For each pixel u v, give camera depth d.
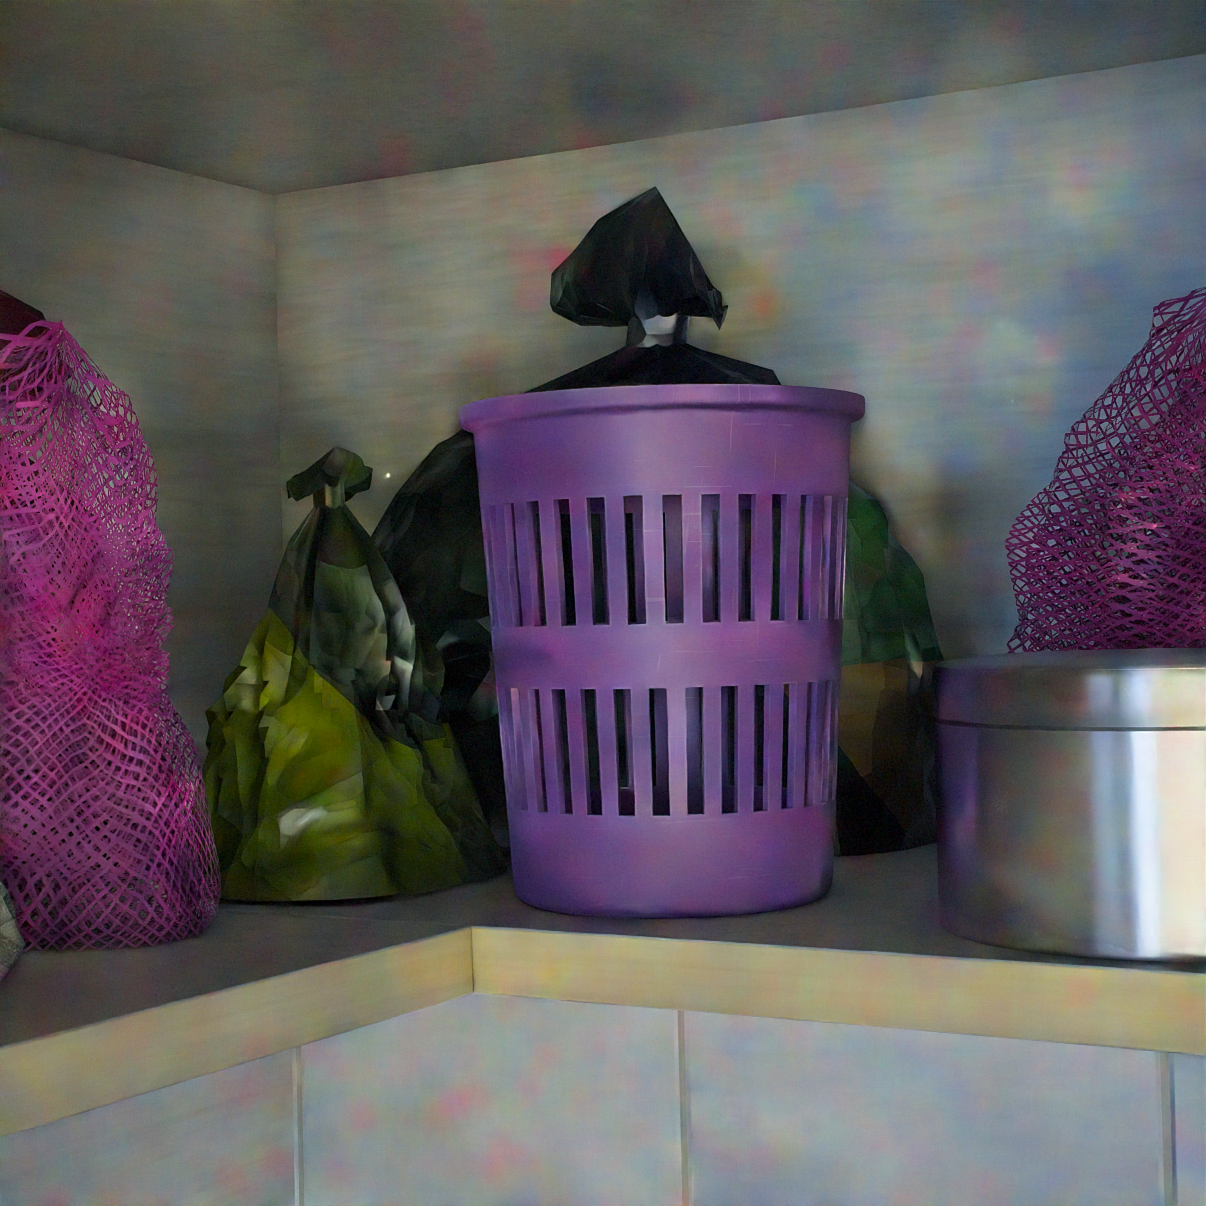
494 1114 0.932
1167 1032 0.473
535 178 0.909
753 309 0.858
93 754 0.588
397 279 0.945
